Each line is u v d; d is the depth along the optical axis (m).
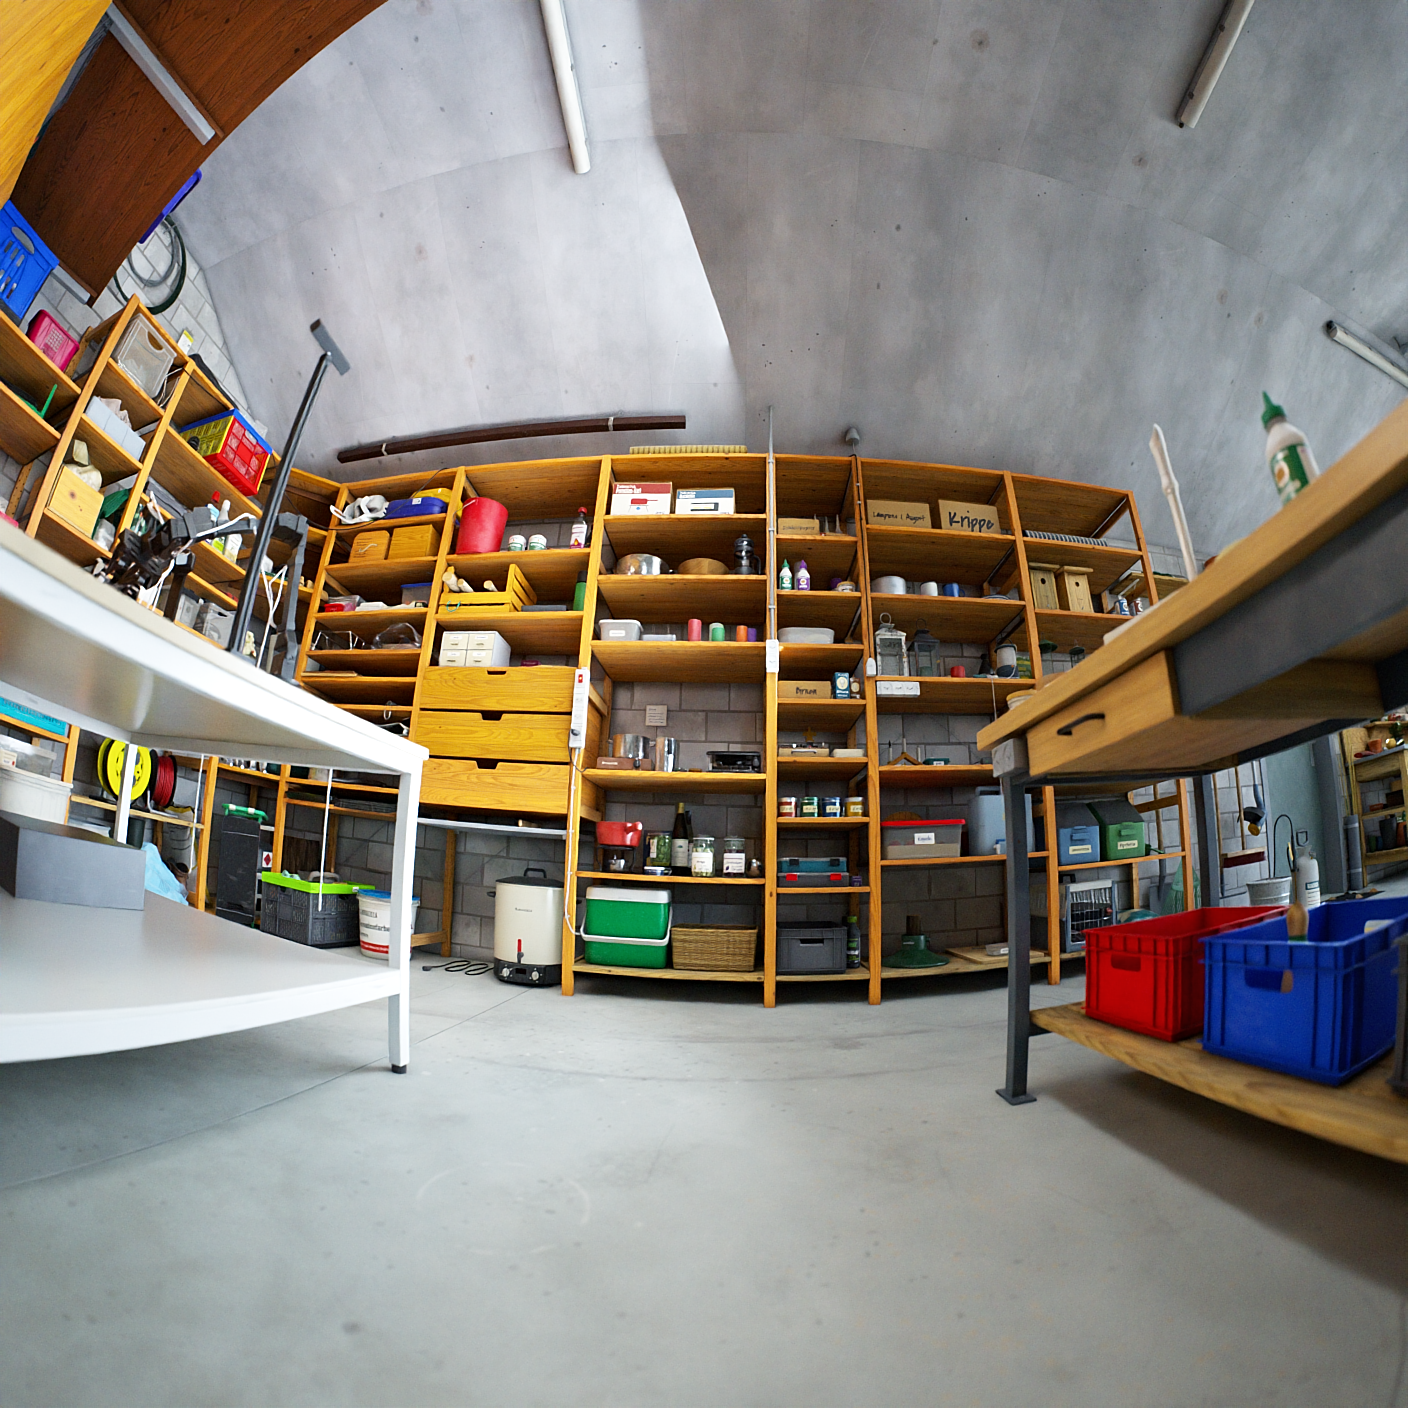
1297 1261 0.299
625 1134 0.968
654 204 2.122
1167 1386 0.242
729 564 3.087
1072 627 2.690
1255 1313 0.268
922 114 1.754
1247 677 0.530
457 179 1.947
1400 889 2.020
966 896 2.730
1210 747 0.889
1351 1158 0.403
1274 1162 0.502
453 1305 0.418
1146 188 1.787
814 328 2.528
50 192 0.663
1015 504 2.701
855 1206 0.717
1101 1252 0.482
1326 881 2.788
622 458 2.762
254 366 2.397
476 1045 1.372
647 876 2.268
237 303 2.115
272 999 0.706
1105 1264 0.456
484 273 2.281
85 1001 0.366
